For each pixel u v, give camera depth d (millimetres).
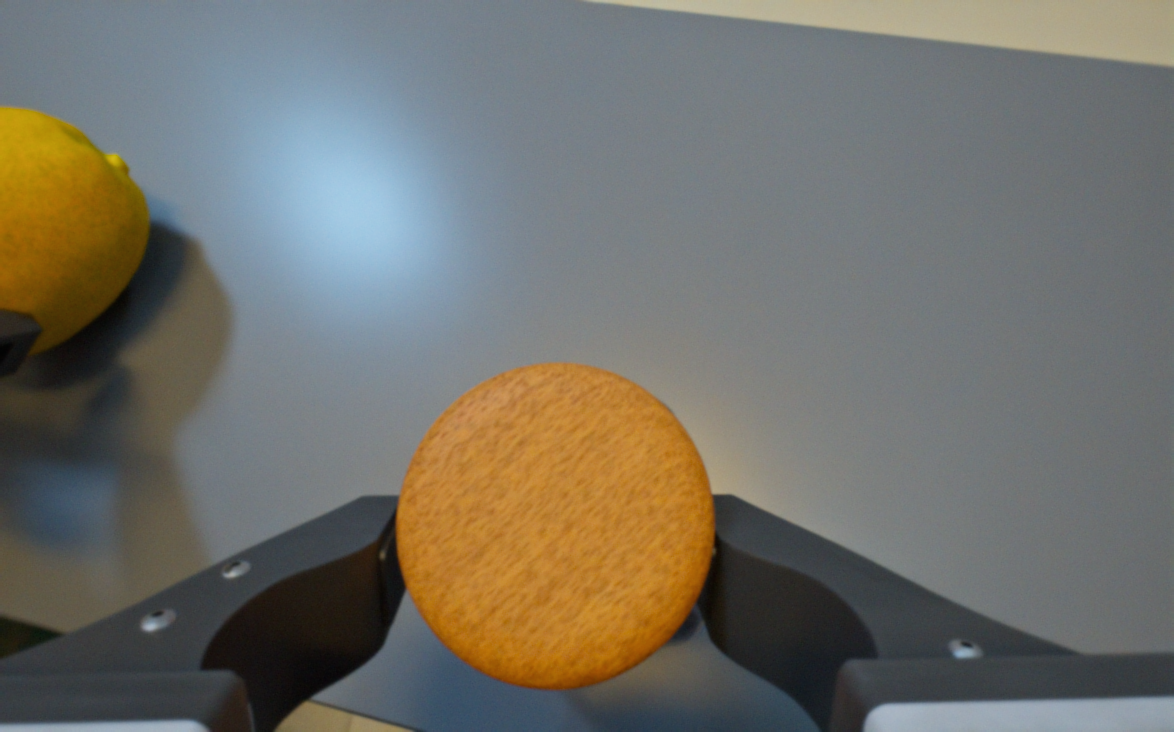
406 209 243
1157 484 197
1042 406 206
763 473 206
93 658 73
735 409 213
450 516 106
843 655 89
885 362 214
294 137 257
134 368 232
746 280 226
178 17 279
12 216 183
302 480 216
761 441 209
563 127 249
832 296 222
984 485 200
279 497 215
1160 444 200
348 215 244
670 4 263
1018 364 211
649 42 258
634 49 258
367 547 102
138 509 217
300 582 94
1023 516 197
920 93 243
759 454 208
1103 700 56
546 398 111
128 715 52
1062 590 190
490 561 104
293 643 95
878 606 87
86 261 200
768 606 101
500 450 109
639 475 106
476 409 112
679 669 191
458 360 224
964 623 83
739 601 105
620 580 101
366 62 265
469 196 243
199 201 251
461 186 245
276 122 259
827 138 240
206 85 267
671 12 262
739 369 217
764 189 236
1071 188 227
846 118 242
